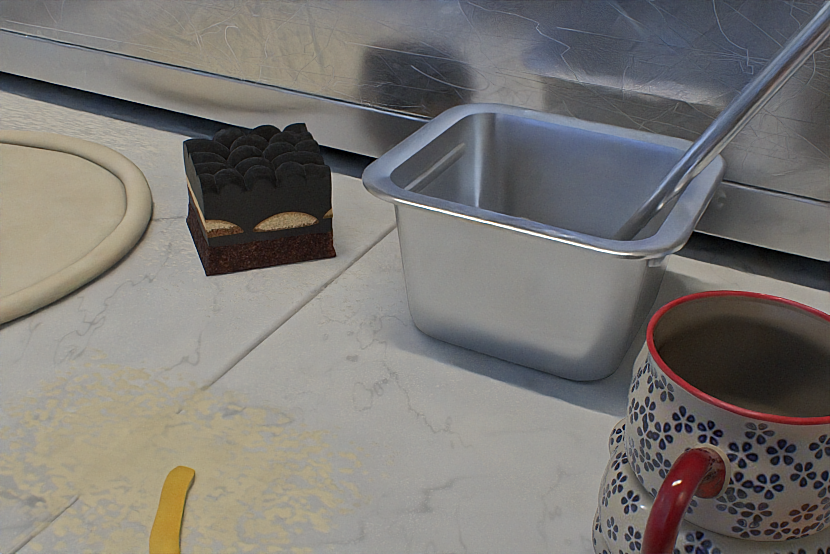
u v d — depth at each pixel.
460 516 0.446
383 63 0.703
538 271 0.503
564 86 0.648
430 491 0.460
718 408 0.329
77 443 0.481
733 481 0.335
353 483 0.463
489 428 0.501
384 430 0.498
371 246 0.673
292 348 0.559
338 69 0.722
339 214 0.709
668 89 0.617
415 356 0.555
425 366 0.547
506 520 0.445
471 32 0.661
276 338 0.567
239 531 0.434
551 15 0.630
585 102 0.646
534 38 0.643
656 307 0.609
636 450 0.367
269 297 0.606
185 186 0.742
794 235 0.621
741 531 0.345
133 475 0.462
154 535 0.424
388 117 0.721
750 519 0.341
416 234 0.528
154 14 0.779
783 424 0.322
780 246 0.628
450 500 0.455
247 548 0.424
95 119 0.856
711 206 0.637
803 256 0.625
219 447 0.483
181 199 0.723
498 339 0.541
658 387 0.354
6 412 0.501
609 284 0.489
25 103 0.885
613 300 0.496
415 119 0.711
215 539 0.429
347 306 0.600
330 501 0.451
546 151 0.614
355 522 0.441
